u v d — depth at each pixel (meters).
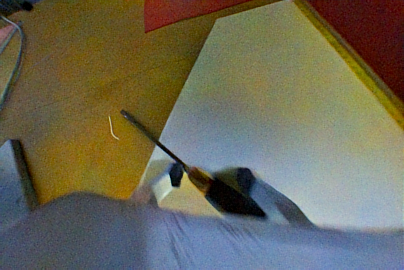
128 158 0.114
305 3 0.143
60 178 0.120
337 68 0.107
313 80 0.106
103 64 0.169
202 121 0.112
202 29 0.157
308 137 0.092
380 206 0.071
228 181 0.092
